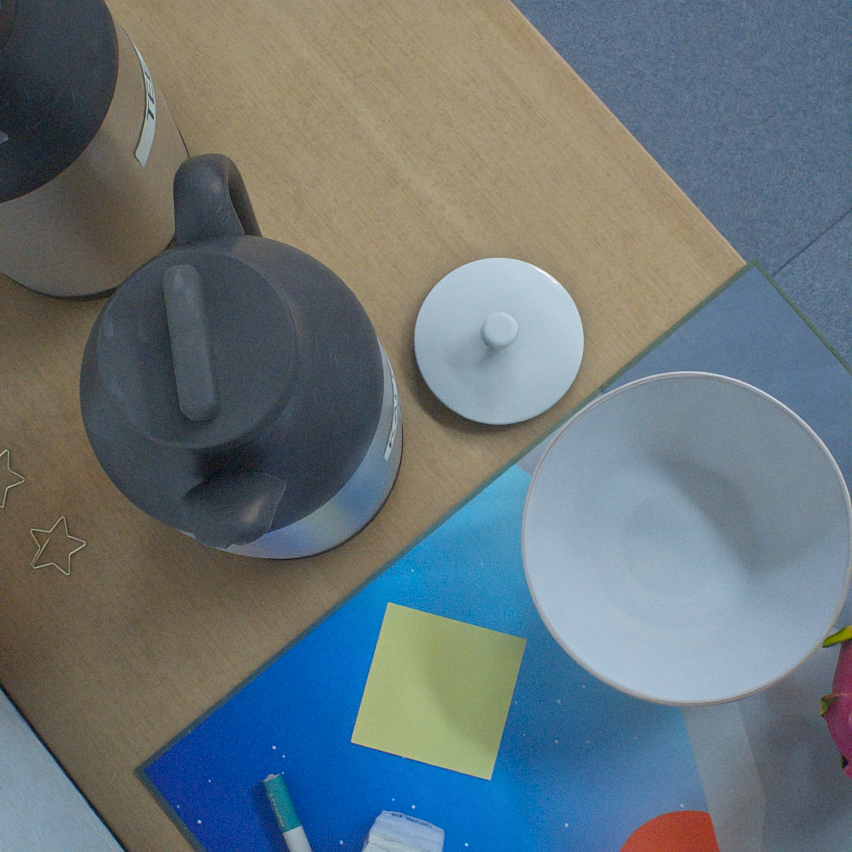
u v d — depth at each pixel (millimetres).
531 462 730
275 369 489
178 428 487
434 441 734
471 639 716
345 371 535
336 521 612
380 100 763
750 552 710
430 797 706
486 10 769
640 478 718
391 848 595
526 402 724
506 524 725
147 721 717
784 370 733
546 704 711
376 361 555
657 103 1536
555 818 703
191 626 723
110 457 542
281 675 717
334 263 750
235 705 715
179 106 766
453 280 736
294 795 708
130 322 493
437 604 720
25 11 536
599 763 706
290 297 521
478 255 749
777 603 693
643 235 748
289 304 514
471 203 753
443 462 733
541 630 717
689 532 714
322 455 535
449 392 727
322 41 769
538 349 724
